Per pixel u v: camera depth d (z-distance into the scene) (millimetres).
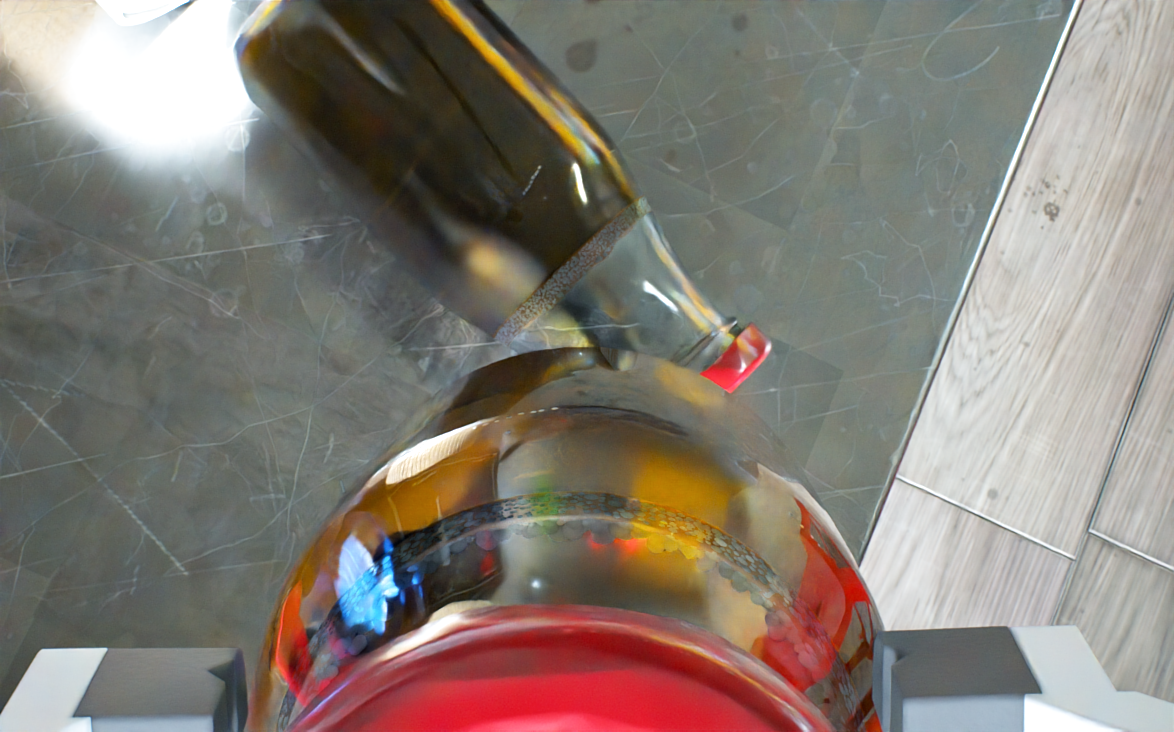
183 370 620
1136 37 1608
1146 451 1530
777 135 664
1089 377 1537
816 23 675
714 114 663
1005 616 1486
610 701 161
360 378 627
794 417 643
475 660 161
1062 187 1570
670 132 659
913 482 1499
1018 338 1536
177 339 622
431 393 629
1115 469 1523
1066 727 169
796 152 664
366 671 162
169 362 620
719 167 659
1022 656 180
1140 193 1578
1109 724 165
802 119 667
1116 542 1511
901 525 1491
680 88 663
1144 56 1605
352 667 168
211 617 604
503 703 161
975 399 1521
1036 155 1573
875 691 189
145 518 608
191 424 616
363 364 628
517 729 161
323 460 619
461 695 161
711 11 671
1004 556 1496
